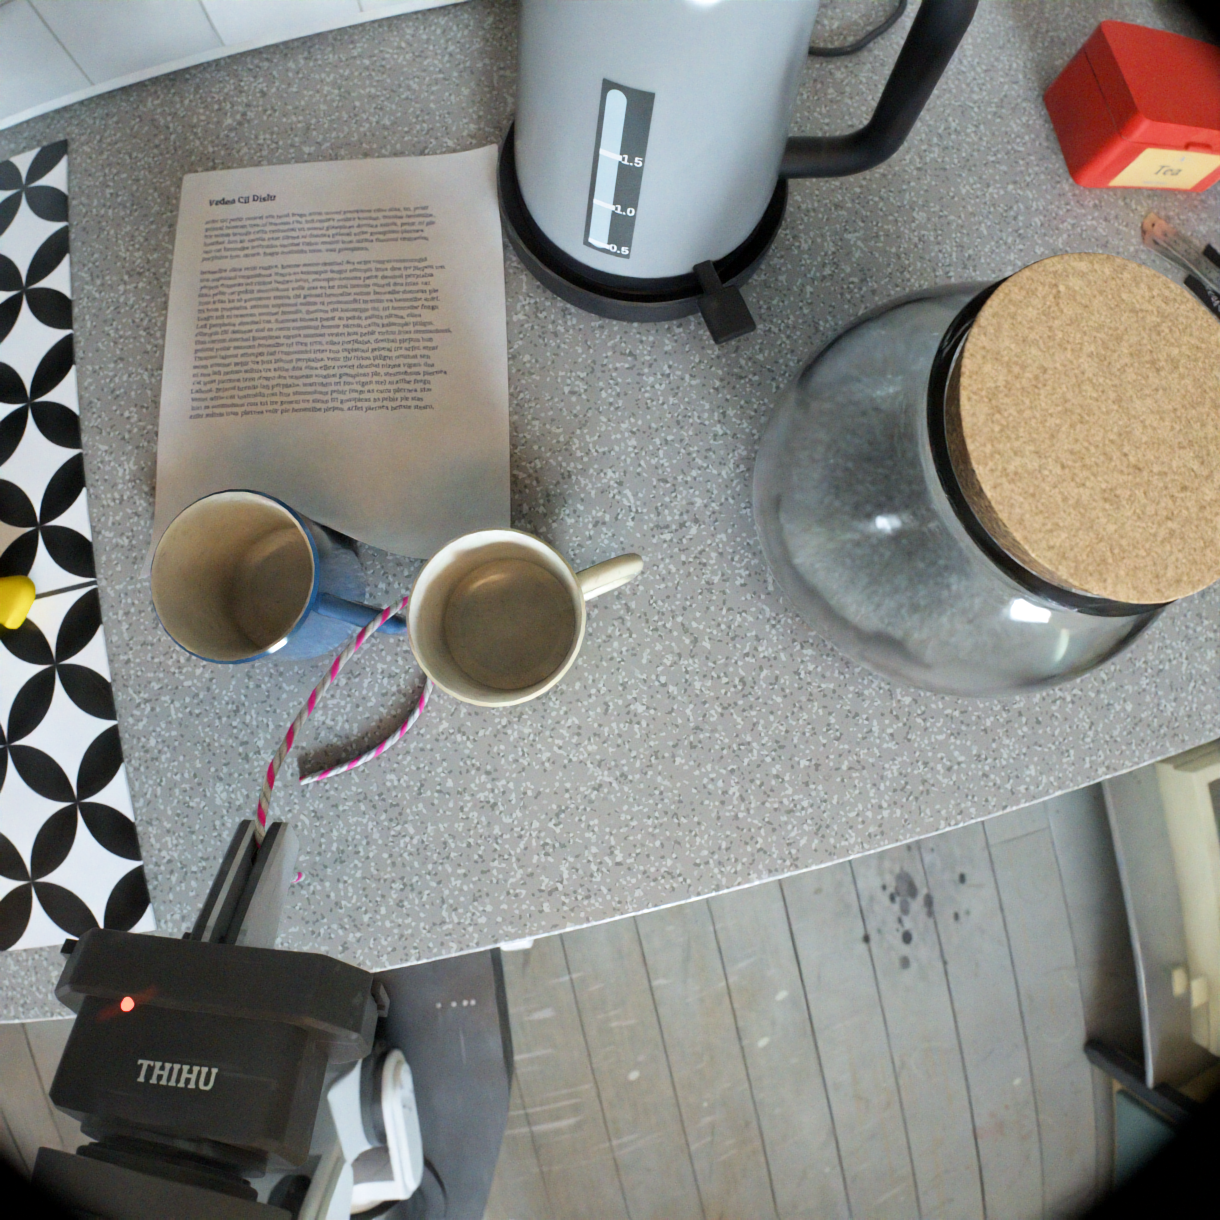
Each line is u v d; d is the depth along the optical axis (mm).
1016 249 451
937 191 455
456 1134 1043
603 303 420
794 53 285
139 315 436
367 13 462
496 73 462
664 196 342
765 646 414
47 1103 1181
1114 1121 1200
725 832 400
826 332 440
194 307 436
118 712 403
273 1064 217
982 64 471
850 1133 1204
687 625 415
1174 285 232
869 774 405
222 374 430
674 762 404
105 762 396
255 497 329
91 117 456
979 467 221
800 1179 1191
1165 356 228
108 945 240
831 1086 1216
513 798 401
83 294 438
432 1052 1061
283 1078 216
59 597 409
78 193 448
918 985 1242
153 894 390
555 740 405
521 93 343
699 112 293
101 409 427
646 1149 1197
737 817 401
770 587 418
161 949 241
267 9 438
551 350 436
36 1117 1174
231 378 430
